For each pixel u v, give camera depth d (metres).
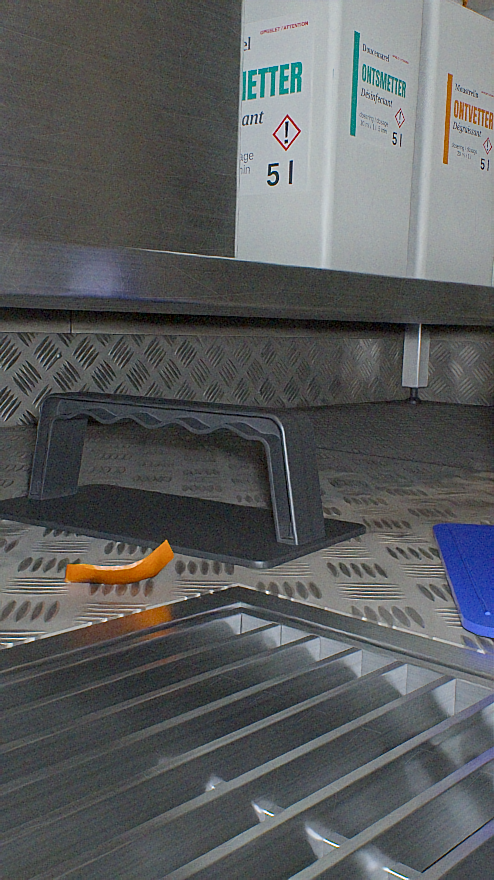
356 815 0.303
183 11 0.631
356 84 0.717
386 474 0.920
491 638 0.439
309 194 0.718
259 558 0.553
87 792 0.311
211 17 0.650
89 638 0.422
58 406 0.713
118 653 0.413
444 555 0.565
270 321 1.548
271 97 0.730
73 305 0.792
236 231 0.691
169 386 1.394
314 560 0.574
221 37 0.659
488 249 0.898
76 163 0.580
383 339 1.793
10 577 0.515
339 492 0.812
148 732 0.332
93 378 1.288
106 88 0.590
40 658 0.396
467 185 0.859
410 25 0.769
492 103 0.871
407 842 0.282
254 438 0.600
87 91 0.580
